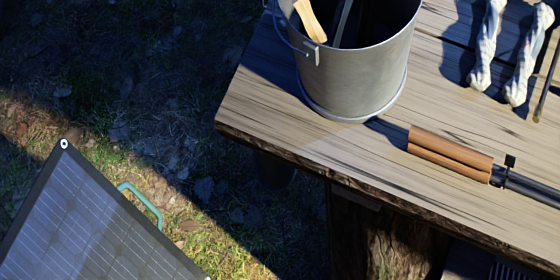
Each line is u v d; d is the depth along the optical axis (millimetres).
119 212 1928
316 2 1323
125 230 1926
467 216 1163
